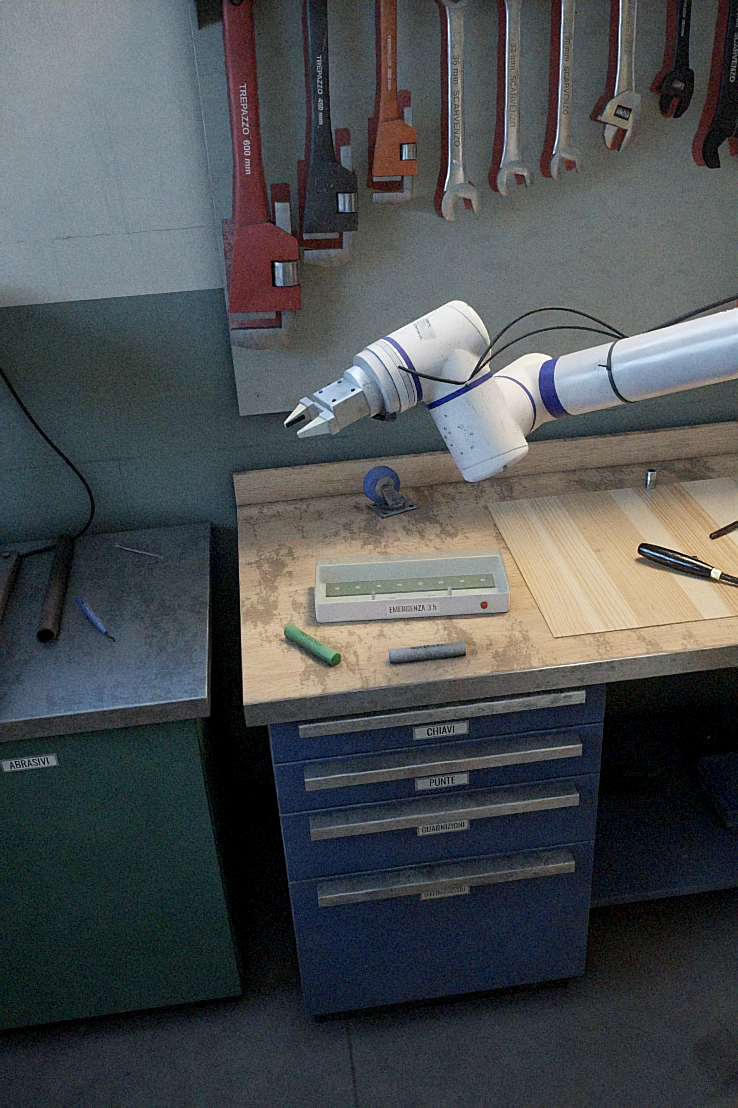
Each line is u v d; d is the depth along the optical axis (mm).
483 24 1753
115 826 1780
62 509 2128
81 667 1726
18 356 1962
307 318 1963
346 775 1643
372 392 1339
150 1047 2051
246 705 1552
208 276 1934
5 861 1787
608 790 2303
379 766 1655
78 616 1868
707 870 2099
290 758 1654
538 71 1801
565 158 1824
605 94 1834
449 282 1964
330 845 1759
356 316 1973
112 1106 1946
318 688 1572
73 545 2111
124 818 1774
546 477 2180
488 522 2016
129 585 1956
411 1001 2081
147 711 1634
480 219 1914
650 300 2034
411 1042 2029
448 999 2093
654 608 1711
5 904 1836
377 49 1751
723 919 2248
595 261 1981
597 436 2181
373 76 1771
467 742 1686
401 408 1362
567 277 1989
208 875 1865
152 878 1851
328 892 1779
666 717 2530
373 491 2038
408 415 2126
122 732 1684
